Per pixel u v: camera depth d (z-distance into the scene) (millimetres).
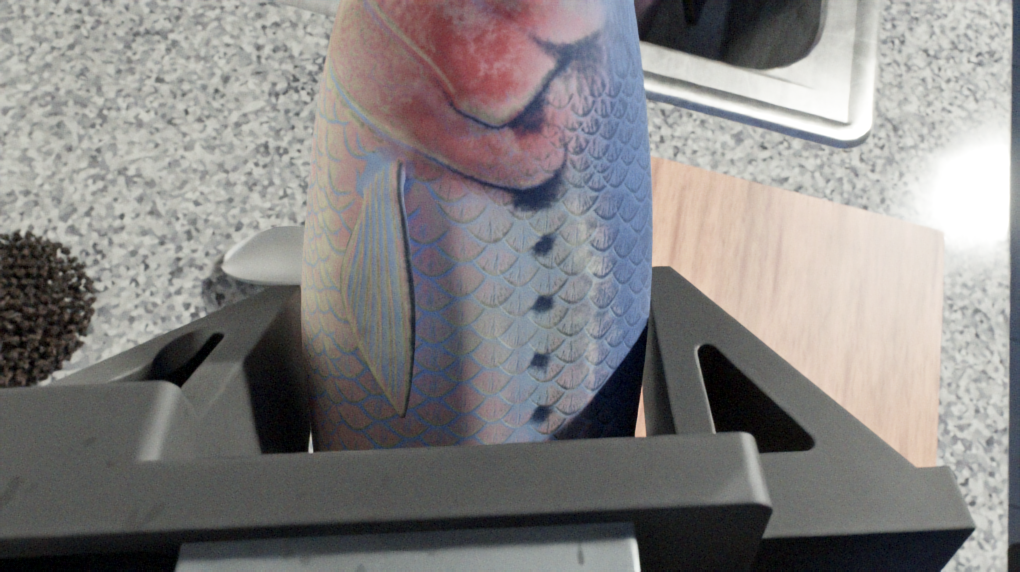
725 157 478
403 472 73
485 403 108
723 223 463
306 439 125
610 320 110
